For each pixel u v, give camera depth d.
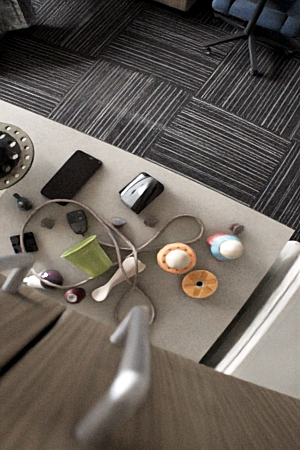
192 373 0.202
